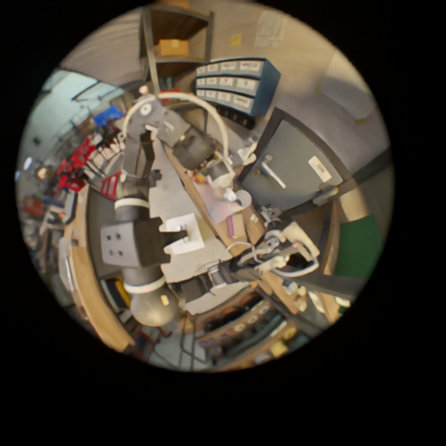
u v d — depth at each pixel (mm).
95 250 264
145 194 197
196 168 208
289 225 95
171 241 320
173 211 1301
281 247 111
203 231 1172
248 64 114
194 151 166
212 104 572
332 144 105
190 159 173
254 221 430
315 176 149
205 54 221
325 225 107
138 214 156
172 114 116
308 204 193
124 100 2766
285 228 99
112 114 2267
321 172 125
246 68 132
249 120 409
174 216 1262
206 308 493
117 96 2230
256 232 399
